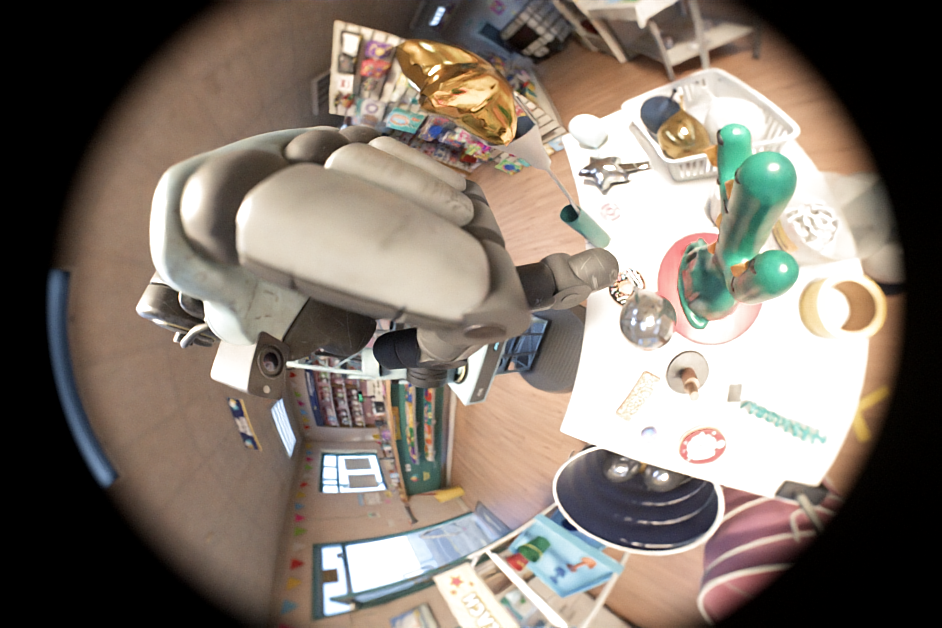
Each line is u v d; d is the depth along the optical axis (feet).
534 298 0.302
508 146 0.439
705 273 0.389
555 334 3.115
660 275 0.798
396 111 2.671
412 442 5.782
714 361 0.442
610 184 1.078
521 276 0.303
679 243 0.664
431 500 5.519
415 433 5.865
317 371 8.710
